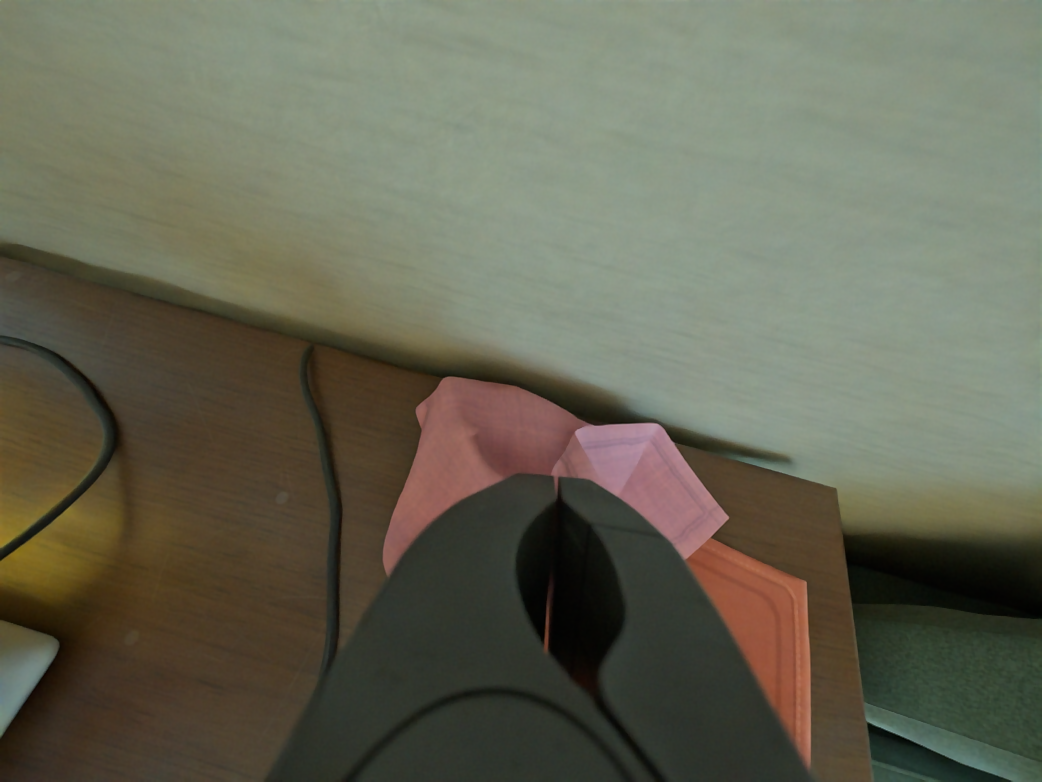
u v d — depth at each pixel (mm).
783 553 201
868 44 58
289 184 124
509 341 191
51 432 196
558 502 112
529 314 161
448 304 172
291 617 170
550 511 94
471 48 73
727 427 220
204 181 135
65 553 173
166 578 172
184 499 187
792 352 135
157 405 207
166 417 204
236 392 214
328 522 188
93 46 95
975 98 60
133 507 184
